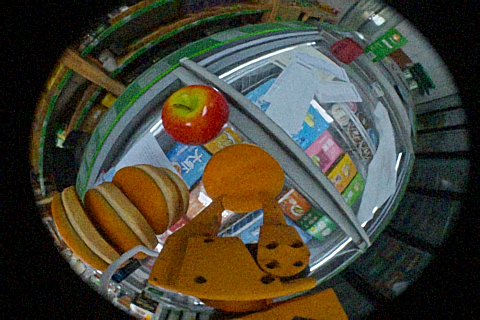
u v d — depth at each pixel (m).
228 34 0.178
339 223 0.187
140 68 0.593
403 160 0.279
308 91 0.214
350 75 0.337
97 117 0.543
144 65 0.598
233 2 0.395
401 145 0.322
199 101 0.097
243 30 0.183
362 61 0.221
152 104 0.168
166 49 0.621
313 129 0.310
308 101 0.214
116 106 0.149
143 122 0.194
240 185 0.127
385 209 0.249
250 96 0.340
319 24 0.214
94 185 0.125
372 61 0.238
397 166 0.309
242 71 0.260
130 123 0.154
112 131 0.143
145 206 0.079
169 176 0.144
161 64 0.162
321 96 0.218
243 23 0.791
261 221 0.351
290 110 0.208
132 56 0.394
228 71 0.238
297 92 0.211
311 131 0.309
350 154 0.479
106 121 0.144
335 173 0.365
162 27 0.344
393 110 0.262
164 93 0.170
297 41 0.223
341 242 0.284
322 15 0.562
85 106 0.320
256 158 0.132
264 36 0.197
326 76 0.224
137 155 0.152
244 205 0.130
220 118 0.111
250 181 0.128
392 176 0.248
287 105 0.208
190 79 0.163
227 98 0.170
